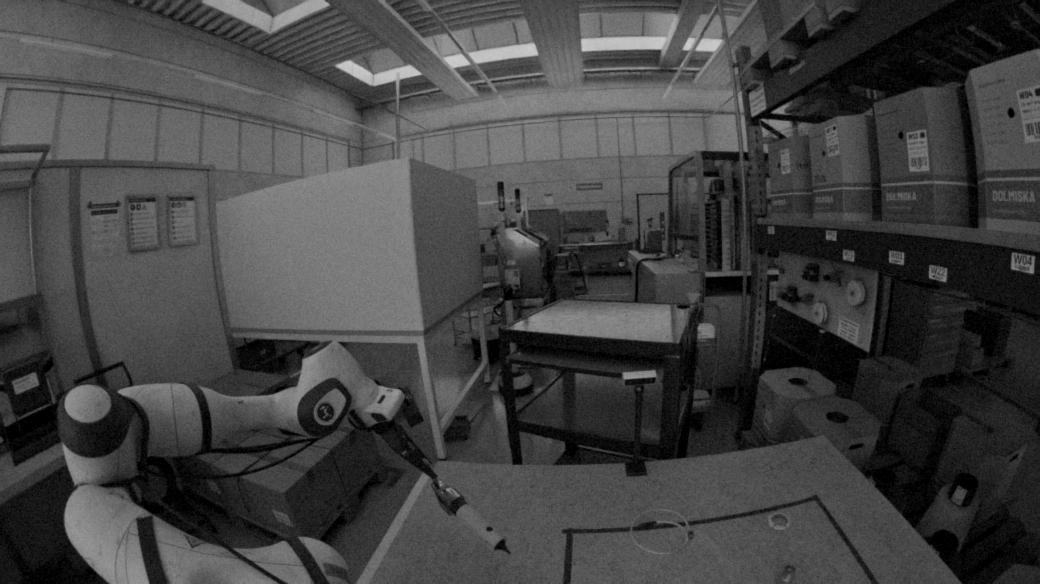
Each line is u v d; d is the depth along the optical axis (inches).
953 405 44.92
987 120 15.42
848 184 42.31
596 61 357.07
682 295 105.08
